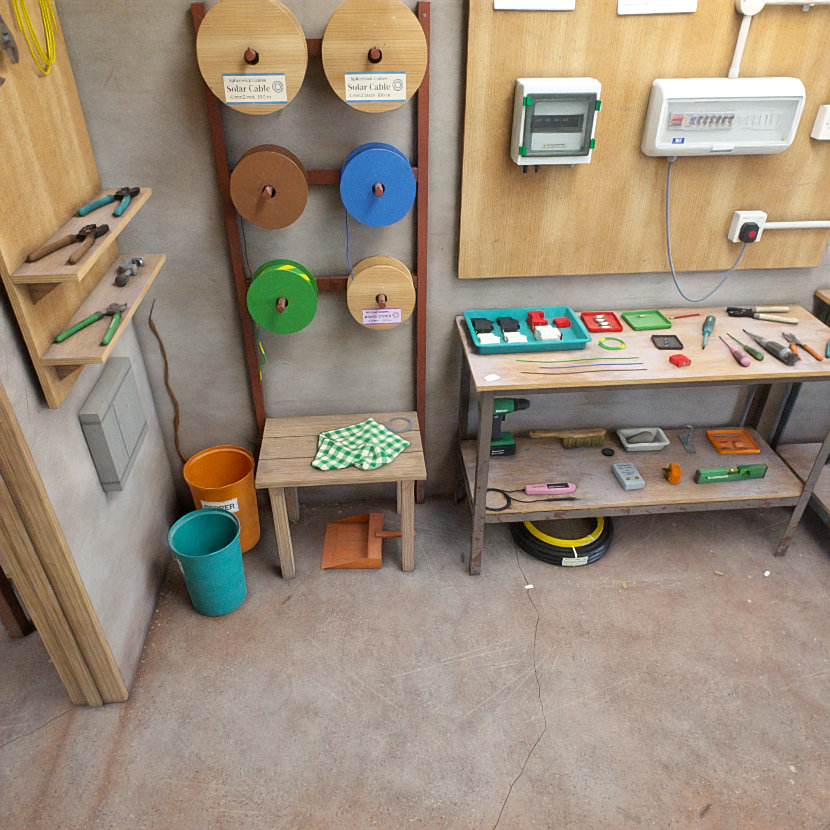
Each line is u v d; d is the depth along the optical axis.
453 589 2.306
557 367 1.961
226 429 2.437
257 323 2.101
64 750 1.839
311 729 1.887
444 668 2.049
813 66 1.862
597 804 1.719
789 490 2.274
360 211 1.887
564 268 2.142
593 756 1.822
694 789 1.750
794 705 1.946
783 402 2.574
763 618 2.203
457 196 2.028
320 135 1.899
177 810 1.709
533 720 1.909
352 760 1.814
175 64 1.772
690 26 1.781
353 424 2.338
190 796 1.738
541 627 2.175
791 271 2.263
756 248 2.157
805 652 2.095
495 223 2.040
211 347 2.246
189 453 2.485
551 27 1.756
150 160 1.900
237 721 1.908
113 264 1.890
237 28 1.593
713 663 2.063
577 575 2.358
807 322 2.208
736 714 1.923
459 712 1.929
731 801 1.725
